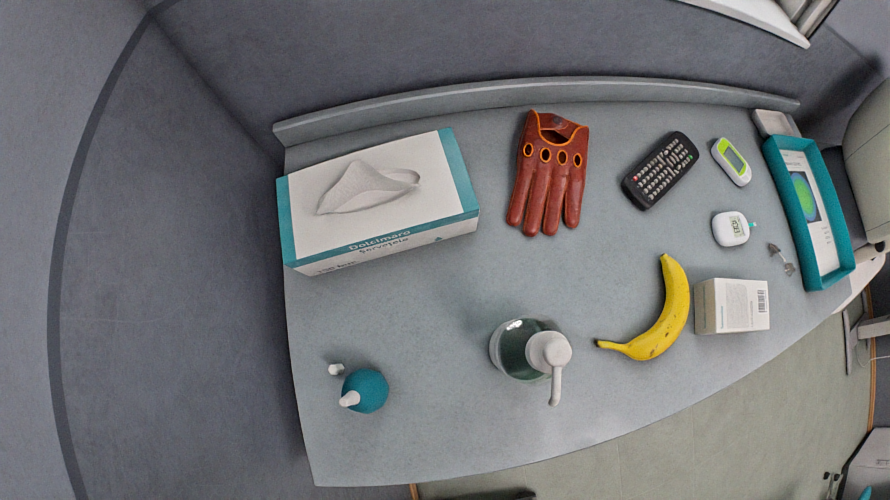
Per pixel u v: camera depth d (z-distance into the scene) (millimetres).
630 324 389
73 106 120
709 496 946
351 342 391
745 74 420
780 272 398
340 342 391
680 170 433
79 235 138
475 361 383
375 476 343
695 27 332
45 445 59
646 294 399
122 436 136
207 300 303
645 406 357
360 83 408
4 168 58
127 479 120
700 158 458
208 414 253
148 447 158
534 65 424
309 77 373
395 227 352
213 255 329
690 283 401
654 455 1047
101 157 161
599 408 361
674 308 363
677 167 432
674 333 351
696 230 422
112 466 112
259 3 245
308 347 389
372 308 403
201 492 194
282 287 501
